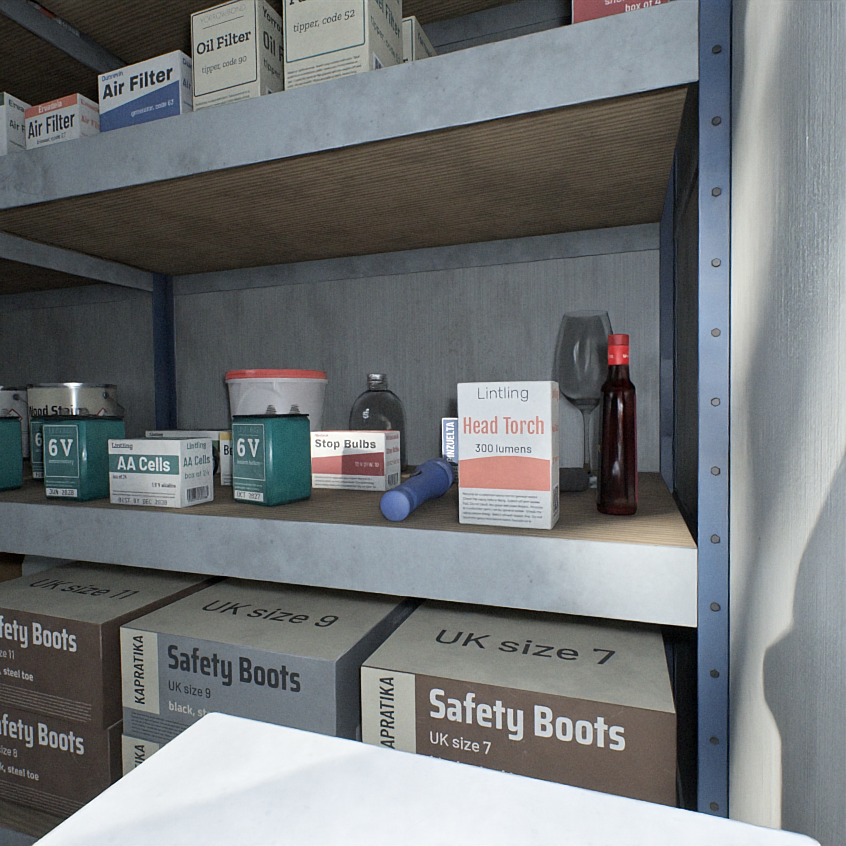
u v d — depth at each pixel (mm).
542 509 491
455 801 155
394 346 1028
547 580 453
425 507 603
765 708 306
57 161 614
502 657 563
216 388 1163
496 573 467
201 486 646
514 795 157
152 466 629
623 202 767
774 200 285
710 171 403
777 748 282
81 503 657
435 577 485
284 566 536
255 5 555
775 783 286
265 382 831
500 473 503
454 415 994
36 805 713
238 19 562
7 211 770
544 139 579
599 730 478
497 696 506
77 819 150
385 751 177
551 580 452
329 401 1076
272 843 141
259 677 591
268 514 576
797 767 249
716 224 403
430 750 530
